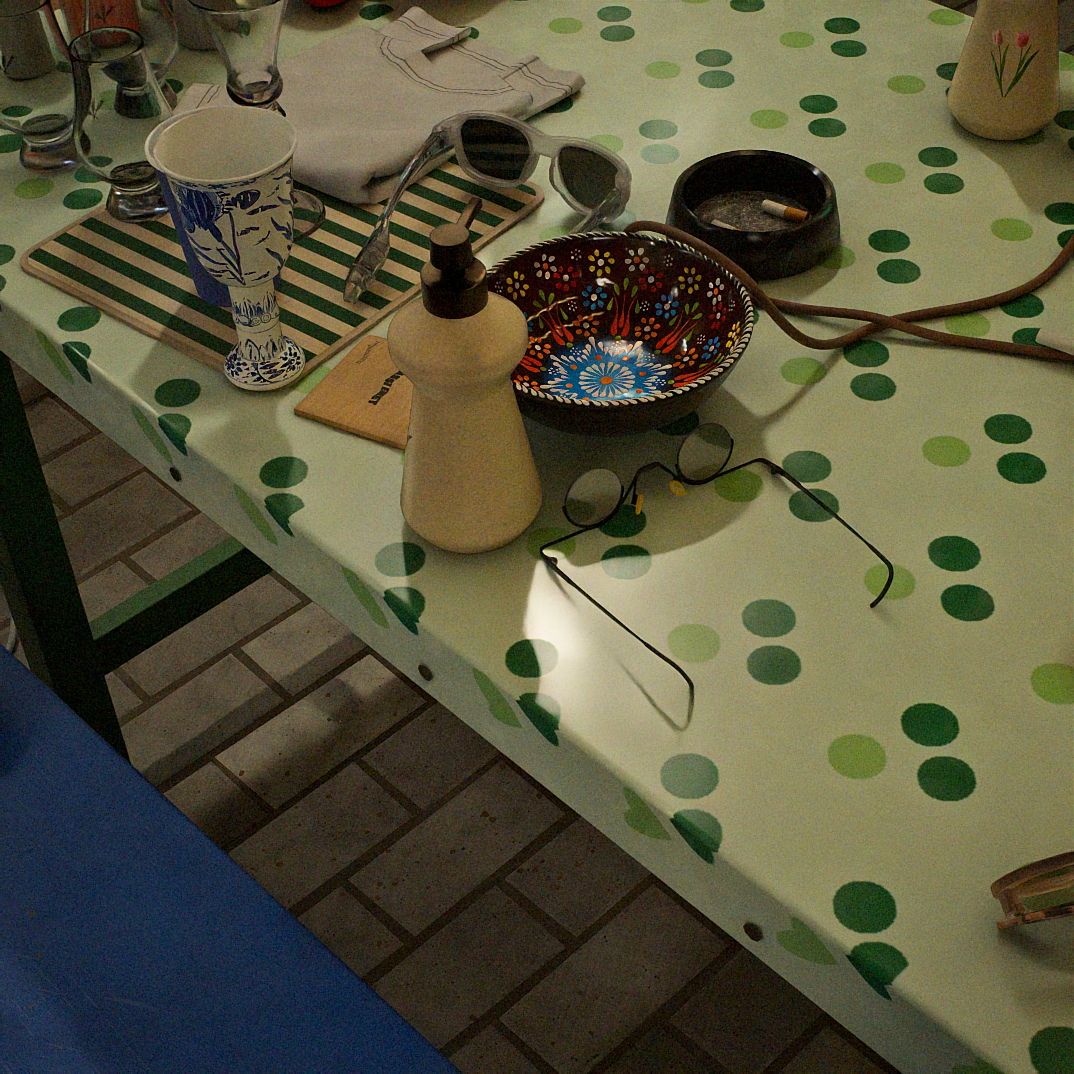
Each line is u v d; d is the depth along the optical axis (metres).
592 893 1.646
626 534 0.914
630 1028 1.540
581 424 0.920
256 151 0.960
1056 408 0.976
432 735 1.791
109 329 1.063
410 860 1.681
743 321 0.952
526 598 0.883
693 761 0.803
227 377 1.015
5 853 1.153
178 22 1.306
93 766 1.204
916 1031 0.718
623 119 1.220
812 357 1.017
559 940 1.610
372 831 1.707
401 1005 1.566
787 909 0.747
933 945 0.727
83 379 1.054
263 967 1.083
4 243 1.135
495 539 0.893
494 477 0.874
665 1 1.345
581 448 0.966
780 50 1.283
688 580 0.888
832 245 1.086
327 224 1.133
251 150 0.960
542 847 1.687
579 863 1.668
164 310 1.070
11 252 1.127
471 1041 1.537
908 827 0.771
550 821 1.709
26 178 1.192
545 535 0.916
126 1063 1.038
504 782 1.745
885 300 1.055
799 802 0.784
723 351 0.968
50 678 1.611
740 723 0.818
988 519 0.912
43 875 1.139
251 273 0.951
